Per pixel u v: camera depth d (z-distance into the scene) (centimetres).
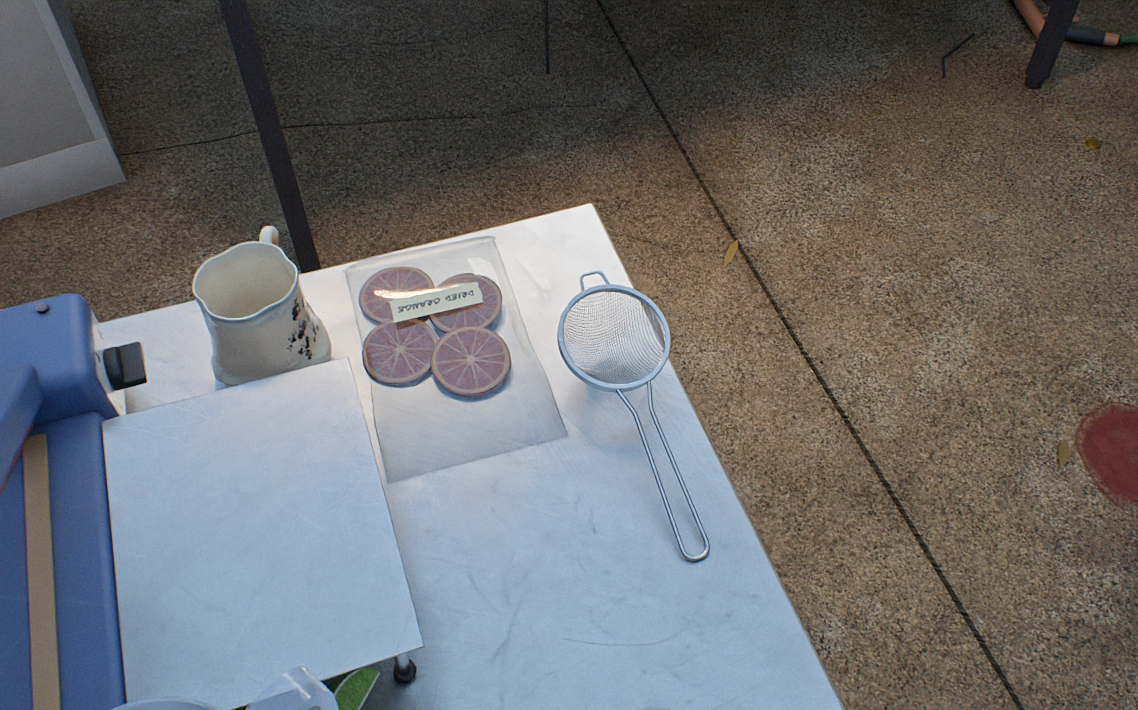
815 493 177.3
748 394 189.4
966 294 202.8
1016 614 164.5
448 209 217.8
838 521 174.1
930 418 186.1
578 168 224.8
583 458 75.7
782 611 68.8
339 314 83.9
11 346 70.1
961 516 174.6
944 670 159.3
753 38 250.2
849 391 189.6
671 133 232.1
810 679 66.1
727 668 66.5
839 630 163.1
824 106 235.6
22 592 63.3
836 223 214.3
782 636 67.8
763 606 69.0
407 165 225.7
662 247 211.0
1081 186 219.7
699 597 69.4
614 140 229.9
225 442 69.5
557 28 253.3
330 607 62.6
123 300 203.7
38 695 59.4
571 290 85.2
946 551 170.9
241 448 69.2
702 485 74.3
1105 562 169.5
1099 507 175.4
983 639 162.1
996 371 192.0
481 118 234.5
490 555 71.3
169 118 234.8
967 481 178.5
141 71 244.5
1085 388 189.6
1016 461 180.7
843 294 203.1
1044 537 172.2
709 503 73.5
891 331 197.7
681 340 196.8
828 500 176.5
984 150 226.5
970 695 157.0
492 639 67.8
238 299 79.0
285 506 66.6
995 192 219.0
